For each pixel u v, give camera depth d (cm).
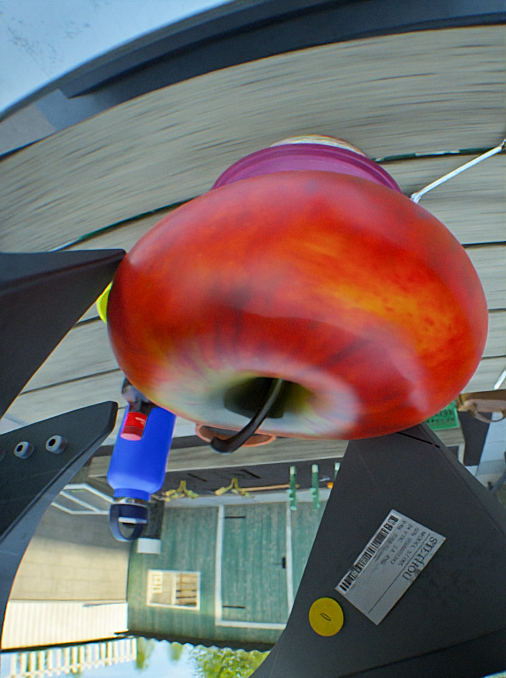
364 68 15.1
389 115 18.7
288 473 301.0
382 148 21.4
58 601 333.5
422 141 20.8
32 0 7.5
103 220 24.6
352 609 6.8
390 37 13.0
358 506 8.2
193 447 281.3
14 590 287.4
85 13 8.7
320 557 8.1
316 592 7.7
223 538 472.6
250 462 265.0
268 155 14.3
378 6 34.9
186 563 458.2
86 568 396.0
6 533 7.5
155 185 22.4
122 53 12.4
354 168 15.1
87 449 8.7
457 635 5.2
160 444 45.8
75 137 16.8
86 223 24.5
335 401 5.6
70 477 8.6
